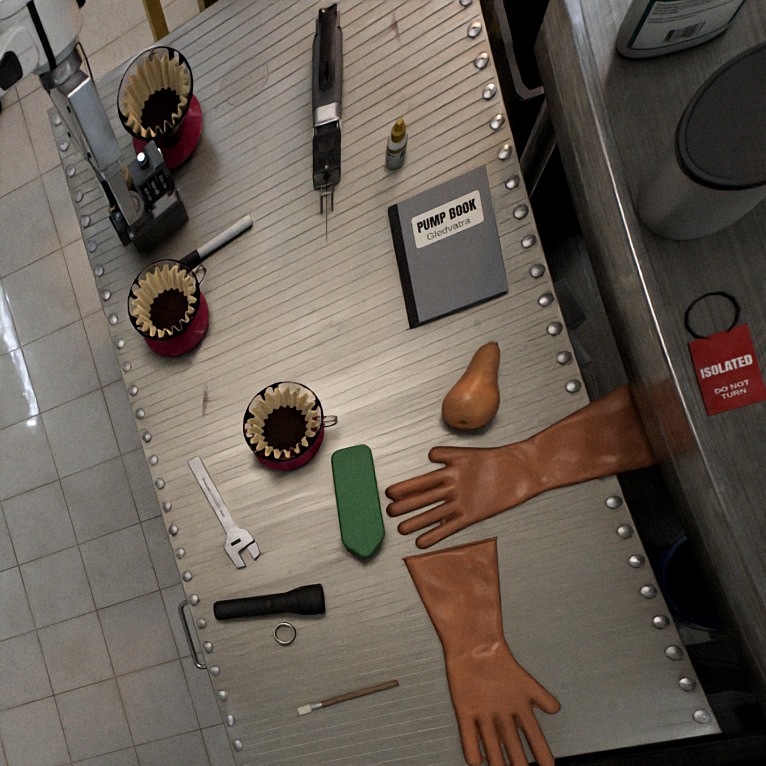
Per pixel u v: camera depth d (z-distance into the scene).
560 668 0.976
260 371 1.094
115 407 1.991
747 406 0.867
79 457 2.024
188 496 1.127
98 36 2.006
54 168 2.045
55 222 2.045
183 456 1.130
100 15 2.004
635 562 0.951
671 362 0.835
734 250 0.874
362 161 1.054
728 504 0.819
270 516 1.087
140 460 1.969
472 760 0.996
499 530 0.997
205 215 1.121
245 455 1.100
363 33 1.057
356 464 1.009
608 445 0.955
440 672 1.017
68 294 2.034
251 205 1.100
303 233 1.077
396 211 1.029
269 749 1.087
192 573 1.124
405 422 1.031
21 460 2.079
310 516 1.070
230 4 1.112
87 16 2.015
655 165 0.860
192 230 1.127
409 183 1.036
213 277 1.116
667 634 0.944
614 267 0.891
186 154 1.117
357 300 1.053
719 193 0.794
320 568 1.065
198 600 1.120
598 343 1.479
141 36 1.970
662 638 0.946
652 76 0.899
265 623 1.089
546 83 0.952
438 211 1.013
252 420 1.027
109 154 0.872
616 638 0.959
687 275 0.884
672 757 1.185
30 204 2.067
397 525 1.034
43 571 2.058
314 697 1.067
